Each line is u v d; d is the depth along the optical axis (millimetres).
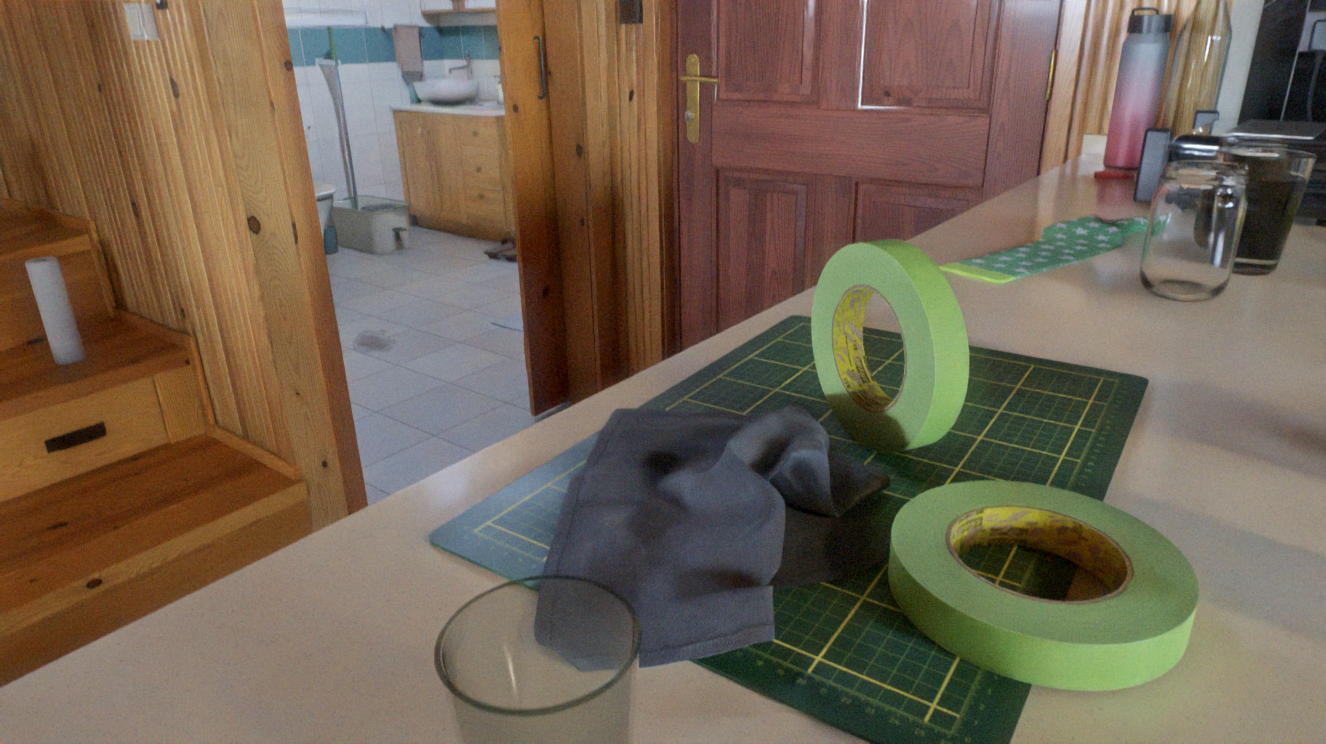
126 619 1664
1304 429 564
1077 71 1700
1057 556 432
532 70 2393
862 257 516
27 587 1550
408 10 5120
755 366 681
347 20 4814
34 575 1584
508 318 3656
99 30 1849
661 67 2326
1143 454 536
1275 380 640
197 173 1771
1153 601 360
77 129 2090
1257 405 600
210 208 1787
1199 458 530
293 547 458
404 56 5067
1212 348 705
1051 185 1414
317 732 336
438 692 355
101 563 1616
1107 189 1371
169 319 2104
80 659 379
